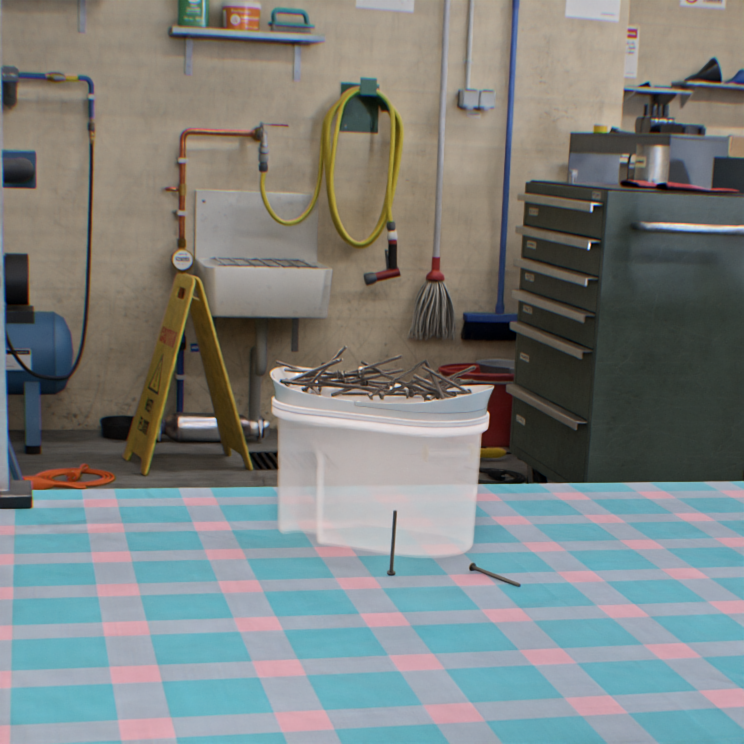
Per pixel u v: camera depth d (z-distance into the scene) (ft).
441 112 17.470
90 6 16.321
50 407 17.366
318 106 17.230
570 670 3.061
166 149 16.931
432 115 17.588
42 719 2.672
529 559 3.876
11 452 5.491
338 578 3.626
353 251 17.780
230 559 3.744
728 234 12.615
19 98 16.389
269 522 4.122
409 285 18.059
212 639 3.143
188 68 16.745
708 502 4.617
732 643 3.280
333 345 18.019
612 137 16.570
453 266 18.134
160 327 15.830
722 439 13.337
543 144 18.014
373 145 17.508
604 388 12.924
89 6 16.318
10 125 16.440
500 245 18.093
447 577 3.679
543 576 3.727
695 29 29.178
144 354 17.479
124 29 16.474
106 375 17.432
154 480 15.150
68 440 16.904
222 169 17.147
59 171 16.701
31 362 15.963
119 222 17.013
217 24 16.709
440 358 18.398
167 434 17.029
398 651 3.126
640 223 12.449
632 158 29.552
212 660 3.018
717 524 4.344
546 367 14.074
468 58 17.462
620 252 12.636
